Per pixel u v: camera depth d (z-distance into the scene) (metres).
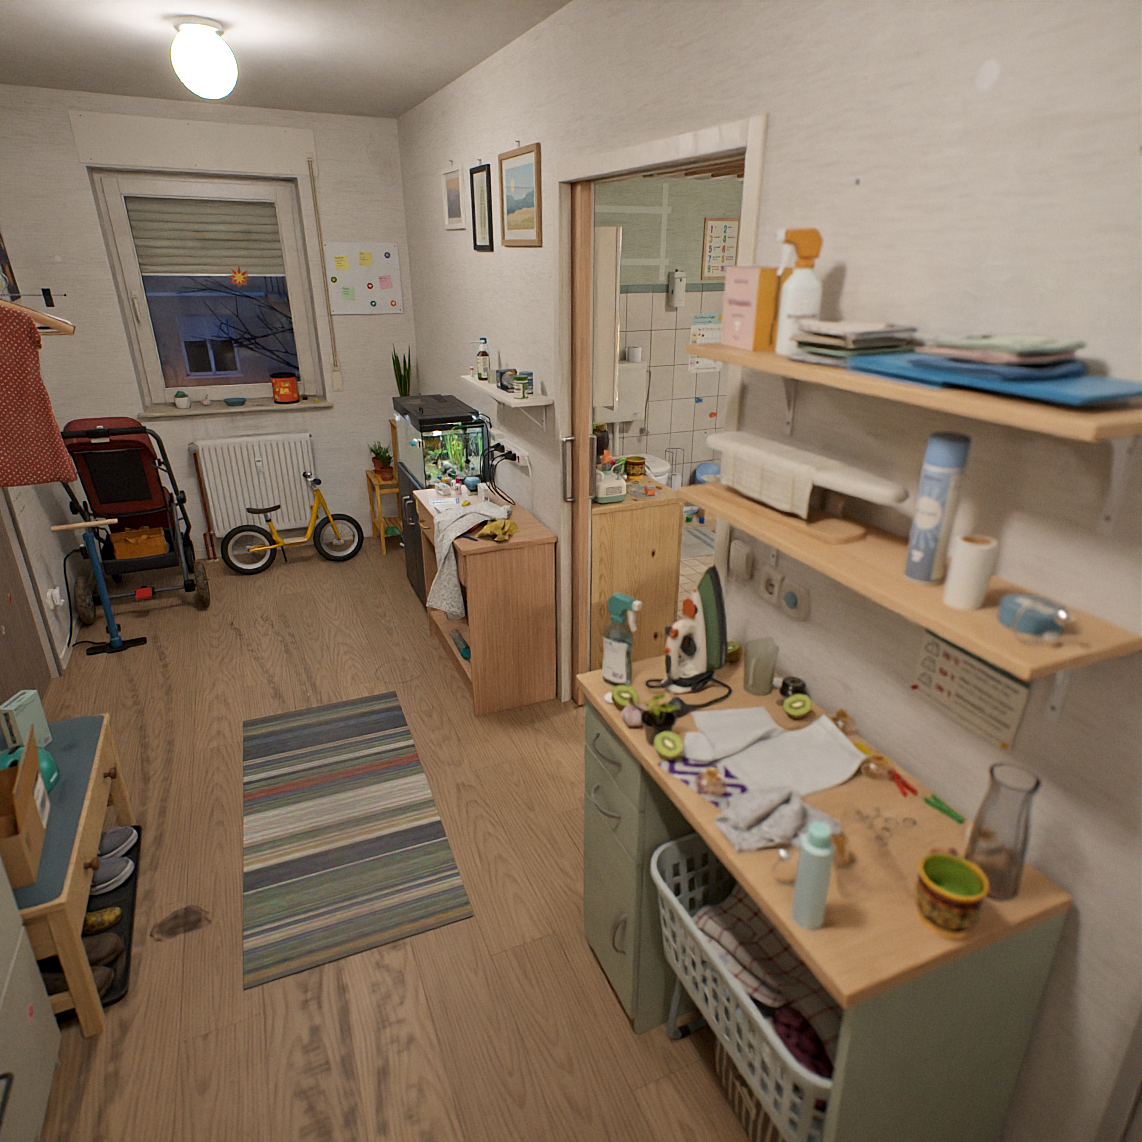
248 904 2.319
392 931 2.225
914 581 1.238
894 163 1.337
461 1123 1.756
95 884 2.353
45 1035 1.775
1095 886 1.205
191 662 3.660
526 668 3.252
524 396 2.896
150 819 2.668
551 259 2.738
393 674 3.556
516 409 3.332
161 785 2.833
